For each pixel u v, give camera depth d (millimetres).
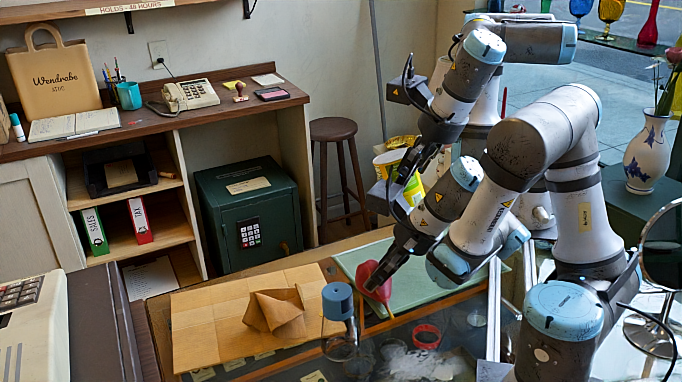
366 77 2728
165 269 2484
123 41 2166
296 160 2474
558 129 605
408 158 897
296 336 919
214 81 2379
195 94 2110
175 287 2362
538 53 849
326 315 840
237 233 2303
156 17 2183
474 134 1107
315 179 2849
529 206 1132
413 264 1096
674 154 1838
